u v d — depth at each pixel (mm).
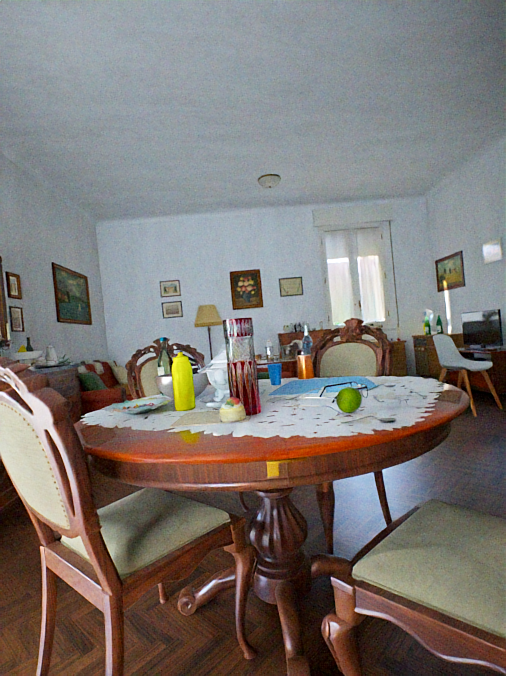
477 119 3974
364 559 870
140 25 2424
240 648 1240
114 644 891
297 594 1347
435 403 1096
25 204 3930
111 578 896
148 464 933
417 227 6199
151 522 1107
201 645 1267
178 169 4476
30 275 3898
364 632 1258
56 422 777
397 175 5278
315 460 866
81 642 1329
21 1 2186
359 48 2803
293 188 5398
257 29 2543
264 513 1396
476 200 4955
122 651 905
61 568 1065
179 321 6037
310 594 1464
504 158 4397
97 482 2937
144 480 937
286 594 1263
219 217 6047
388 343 1840
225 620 1370
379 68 3042
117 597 900
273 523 1368
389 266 6184
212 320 5651
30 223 3995
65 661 1254
